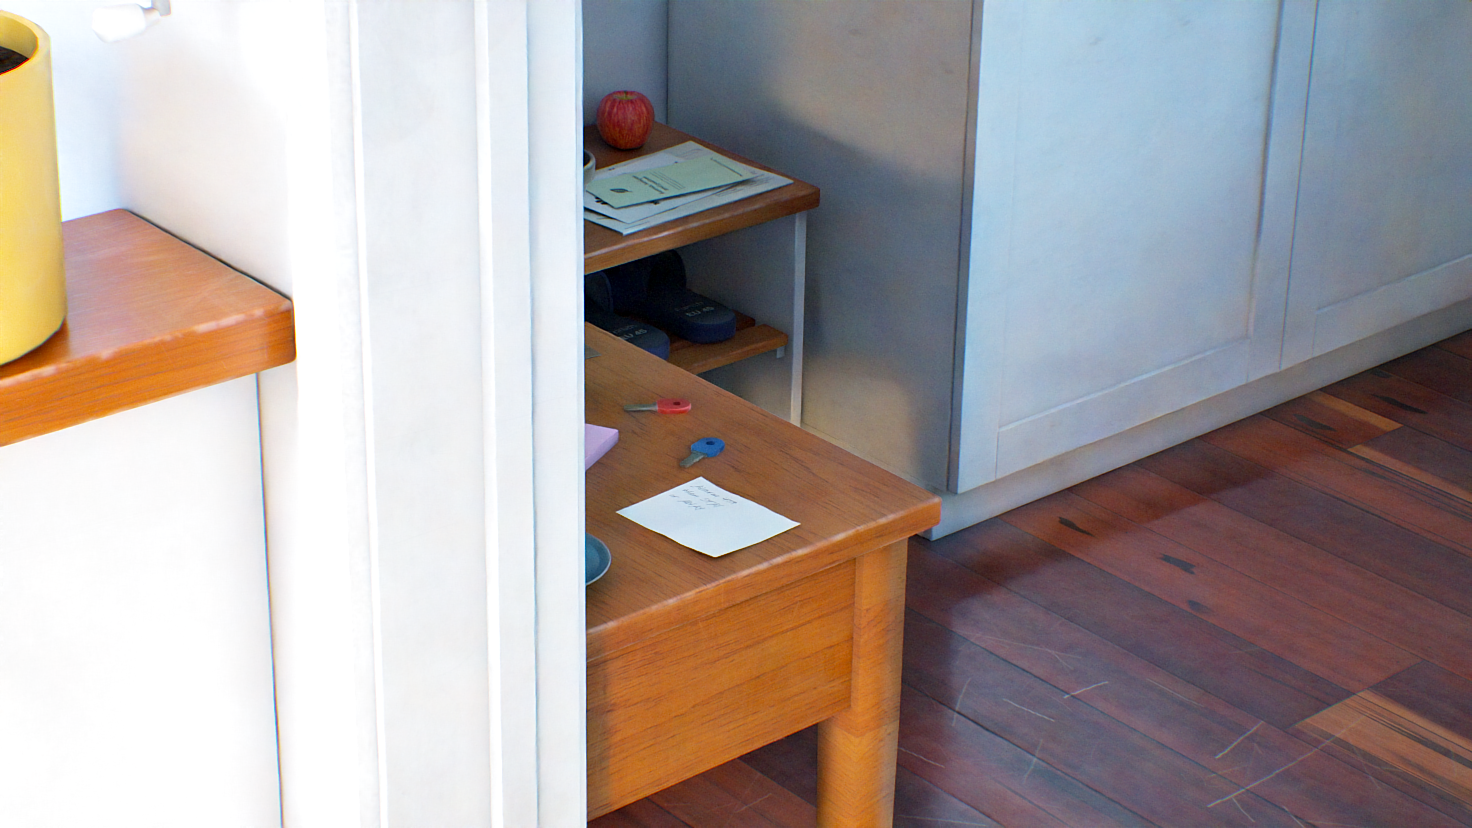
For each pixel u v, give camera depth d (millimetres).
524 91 1670
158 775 1832
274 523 1815
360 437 1700
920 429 3874
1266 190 4075
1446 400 4360
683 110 4082
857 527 2130
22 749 1757
